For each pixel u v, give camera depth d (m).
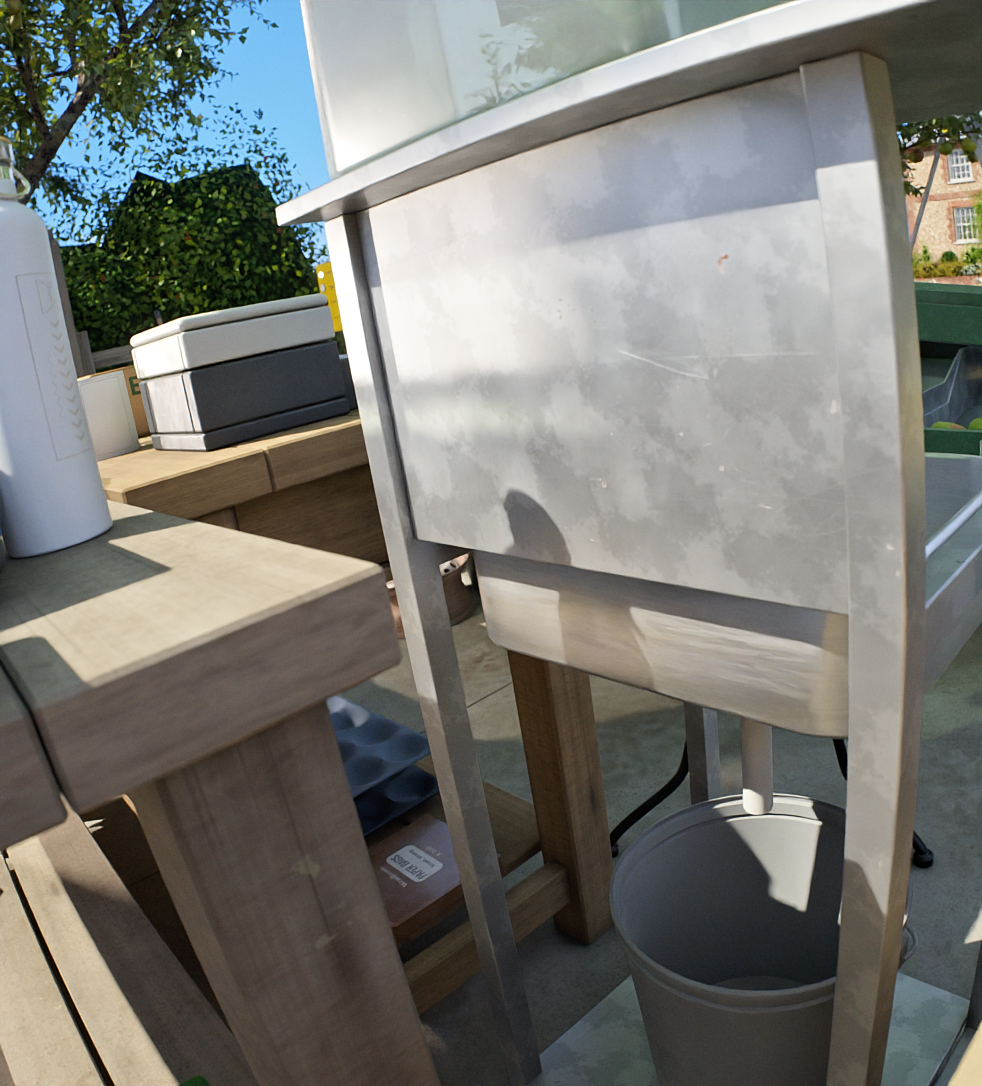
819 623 0.439
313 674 0.310
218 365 0.809
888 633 0.363
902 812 0.393
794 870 0.881
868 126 0.295
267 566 0.352
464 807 0.728
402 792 1.411
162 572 0.373
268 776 0.320
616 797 1.607
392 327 0.595
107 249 5.120
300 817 0.332
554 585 0.596
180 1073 0.858
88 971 1.045
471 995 1.159
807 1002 0.617
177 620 0.299
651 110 0.380
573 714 1.125
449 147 0.422
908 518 0.345
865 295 0.322
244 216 4.723
